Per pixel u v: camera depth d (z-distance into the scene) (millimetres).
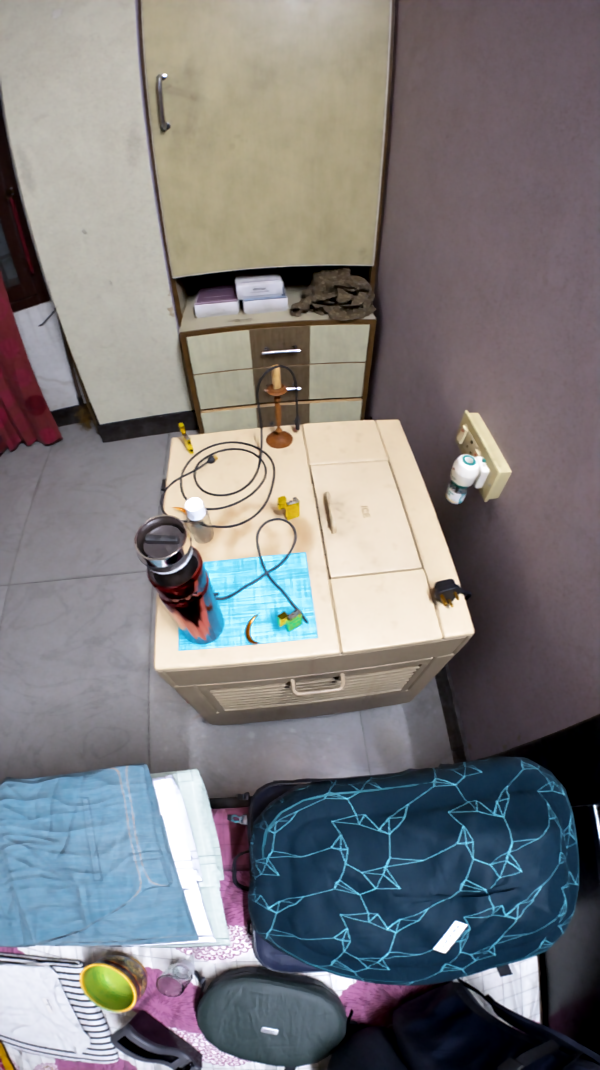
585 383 470
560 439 553
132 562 1399
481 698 906
